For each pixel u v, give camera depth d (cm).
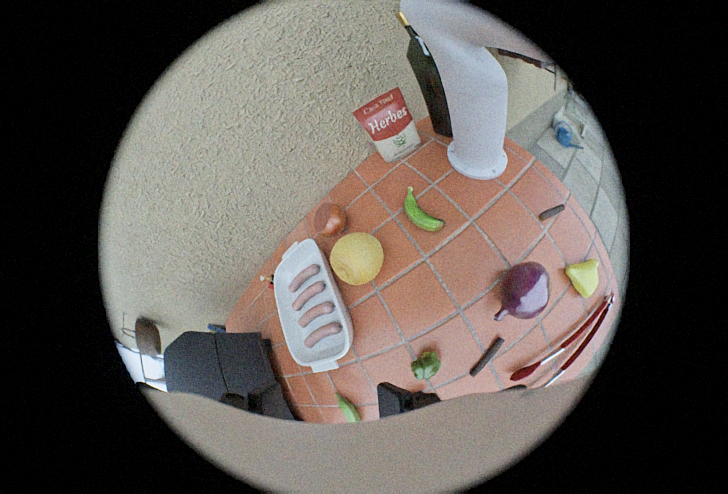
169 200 15.8
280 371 33.4
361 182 35.3
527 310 9.6
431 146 28.1
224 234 32.9
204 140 14.4
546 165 56.3
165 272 24.4
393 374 20.3
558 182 11.7
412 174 28.8
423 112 30.2
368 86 21.3
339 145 31.2
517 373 9.6
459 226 21.9
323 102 21.5
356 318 26.7
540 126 45.1
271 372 29.7
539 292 8.7
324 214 29.9
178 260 26.6
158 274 22.1
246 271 48.6
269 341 38.1
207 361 17.3
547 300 8.2
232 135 17.7
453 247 21.7
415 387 17.7
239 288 53.7
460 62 6.1
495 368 12.7
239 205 30.0
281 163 28.3
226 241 34.8
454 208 23.0
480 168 20.3
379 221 29.8
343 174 38.4
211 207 25.4
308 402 25.8
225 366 20.6
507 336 13.6
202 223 26.3
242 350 27.7
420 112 30.1
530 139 56.3
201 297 43.8
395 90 18.1
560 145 42.1
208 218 26.6
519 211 16.7
